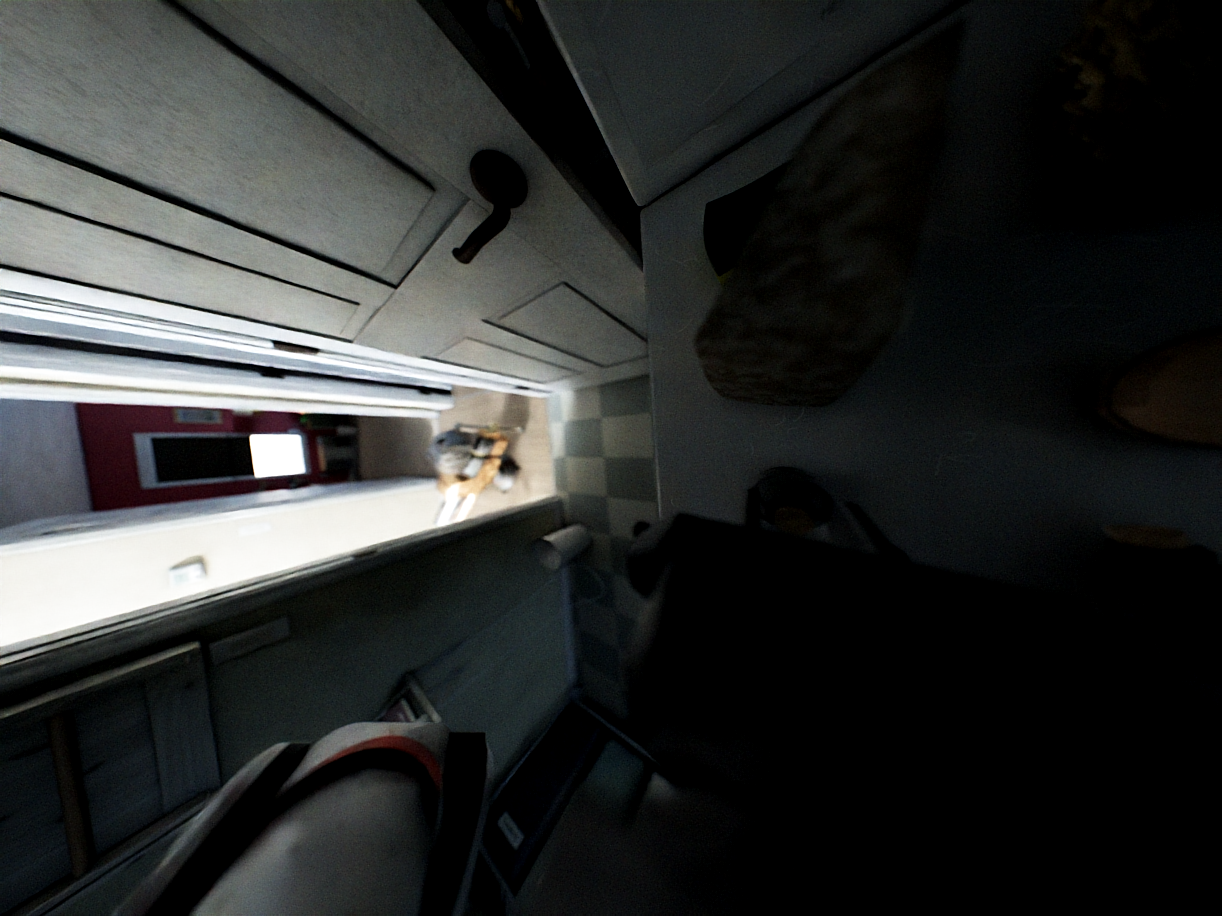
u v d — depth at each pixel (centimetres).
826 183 8.0
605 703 155.6
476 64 20.9
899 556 8.2
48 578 119.0
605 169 33.4
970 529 14.4
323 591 77.7
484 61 21.5
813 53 15.1
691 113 17.8
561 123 31.4
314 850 8.1
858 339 8.1
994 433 13.7
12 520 215.6
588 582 156.1
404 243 38.6
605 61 15.9
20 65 19.6
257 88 21.4
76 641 50.5
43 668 47.5
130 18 17.7
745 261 9.5
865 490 16.8
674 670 5.0
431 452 147.2
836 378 10.8
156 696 55.9
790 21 14.0
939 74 6.6
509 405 189.7
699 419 22.7
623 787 116.4
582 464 151.5
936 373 14.7
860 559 7.1
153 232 34.1
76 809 48.4
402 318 59.3
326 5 17.4
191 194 29.6
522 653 135.6
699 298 21.9
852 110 7.6
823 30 14.2
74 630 52.9
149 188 29.2
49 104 21.7
